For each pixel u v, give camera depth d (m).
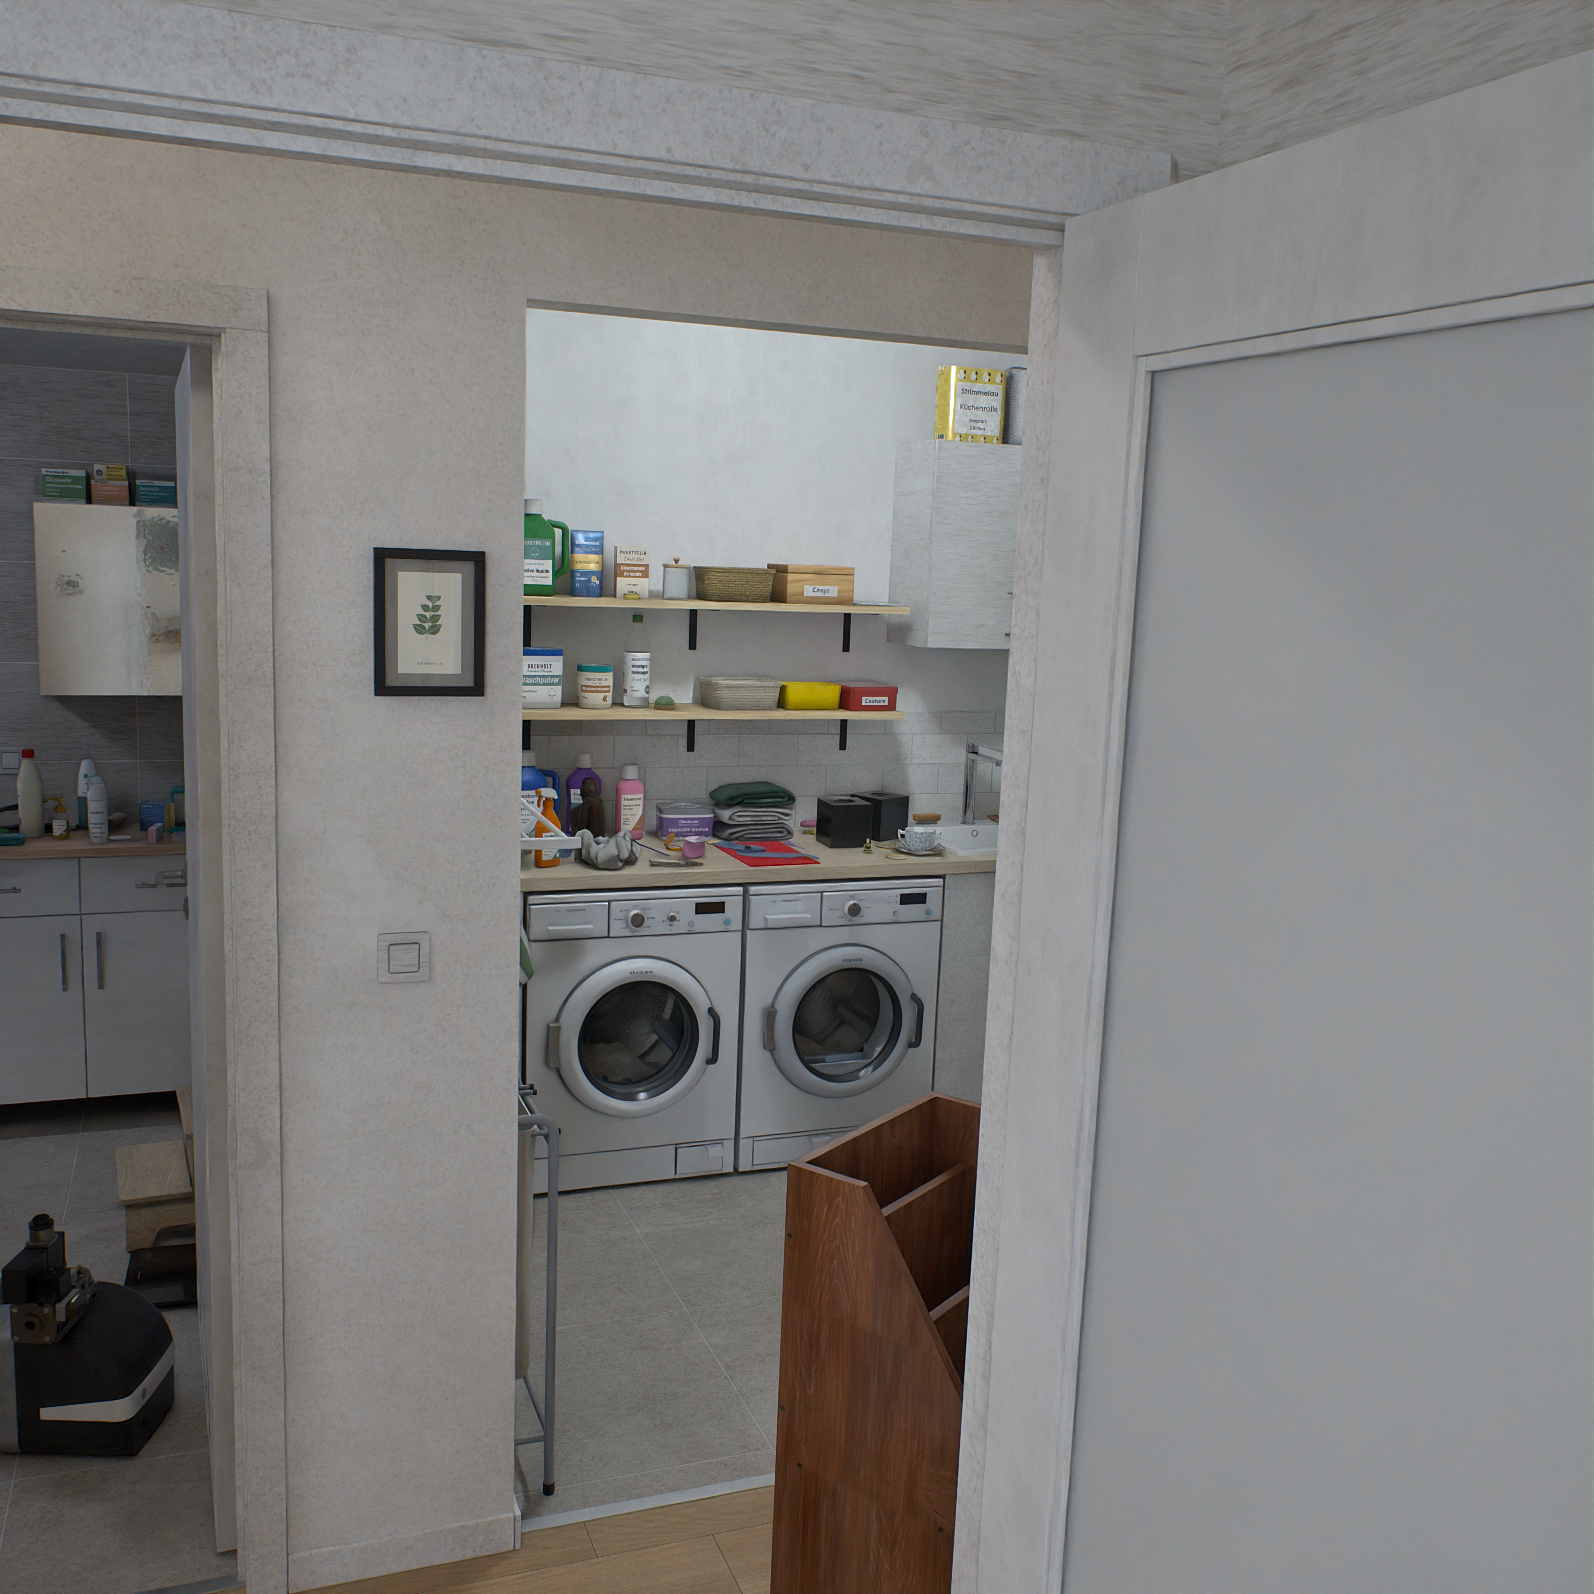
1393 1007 0.985
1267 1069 1.098
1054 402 1.297
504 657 2.496
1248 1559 1.132
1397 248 0.943
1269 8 1.279
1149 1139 1.230
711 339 4.603
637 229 2.459
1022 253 2.701
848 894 4.398
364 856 2.470
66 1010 4.472
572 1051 4.140
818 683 4.831
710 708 4.632
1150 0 1.301
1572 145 0.827
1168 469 1.184
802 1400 2.330
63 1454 2.986
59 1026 4.472
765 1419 3.202
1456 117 0.899
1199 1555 1.186
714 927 4.273
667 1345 3.482
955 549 4.669
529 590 4.369
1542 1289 0.885
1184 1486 1.201
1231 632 1.121
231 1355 2.654
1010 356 4.957
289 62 1.067
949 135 1.245
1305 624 1.050
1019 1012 1.376
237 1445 2.602
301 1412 2.585
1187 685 1.170
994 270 2.687
